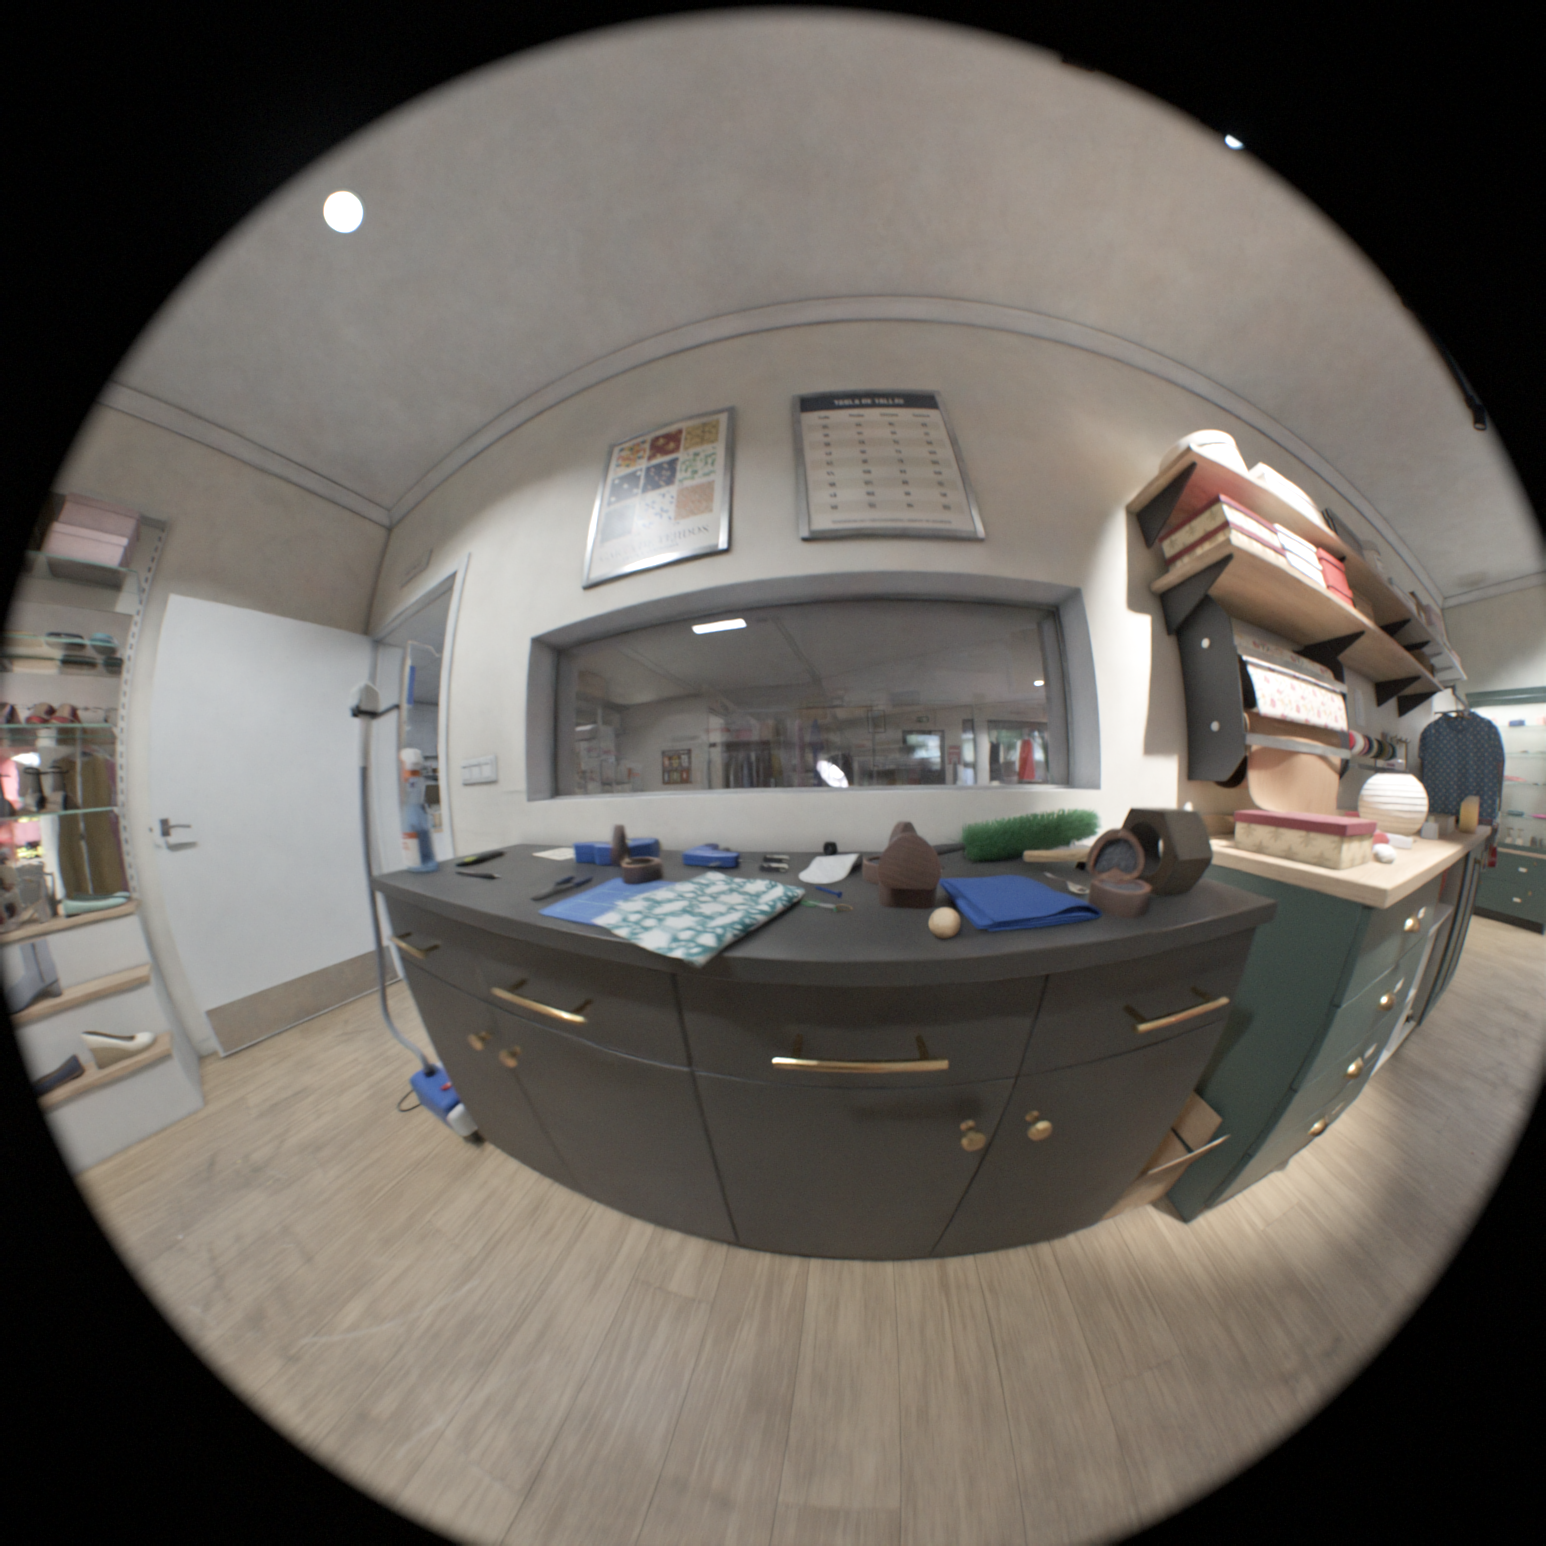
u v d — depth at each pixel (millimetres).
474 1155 478
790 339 578
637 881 486
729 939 296
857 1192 322
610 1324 200
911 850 355
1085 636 599
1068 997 260
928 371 538
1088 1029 258
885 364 554
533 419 746
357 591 884
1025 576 595
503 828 874
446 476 833
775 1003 306
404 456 629
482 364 436
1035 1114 270
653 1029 334
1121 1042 251
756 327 569
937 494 597
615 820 799
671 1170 370
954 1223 307
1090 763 648
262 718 507
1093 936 241
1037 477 546
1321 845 203
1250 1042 253
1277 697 339
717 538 689
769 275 384
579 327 452
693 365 636
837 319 530
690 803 763
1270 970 256
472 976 390
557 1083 384
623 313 449
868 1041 296
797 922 354
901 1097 297
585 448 724
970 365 508
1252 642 366
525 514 778
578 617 771
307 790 747
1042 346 431
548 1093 393
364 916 999
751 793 819
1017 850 549
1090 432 479
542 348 482
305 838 735
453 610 846
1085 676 628
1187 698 532
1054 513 555
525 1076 399
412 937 422
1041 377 468
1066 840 551
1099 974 253
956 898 367
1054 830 539
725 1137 340
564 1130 404
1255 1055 232
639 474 700
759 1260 384
